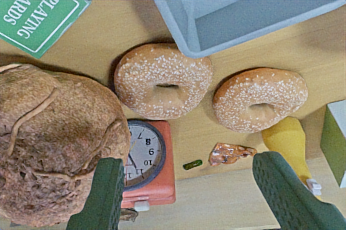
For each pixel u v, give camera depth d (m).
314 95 0.278
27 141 0.151
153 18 0.192
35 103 0.154
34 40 0.181
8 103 0.149
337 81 0.261
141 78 0.204
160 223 0.435
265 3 0.166
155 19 0.193
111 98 0.207
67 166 0.154
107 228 0.087
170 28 0.153
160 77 0.205
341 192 0.382
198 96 0.235
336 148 0.301
